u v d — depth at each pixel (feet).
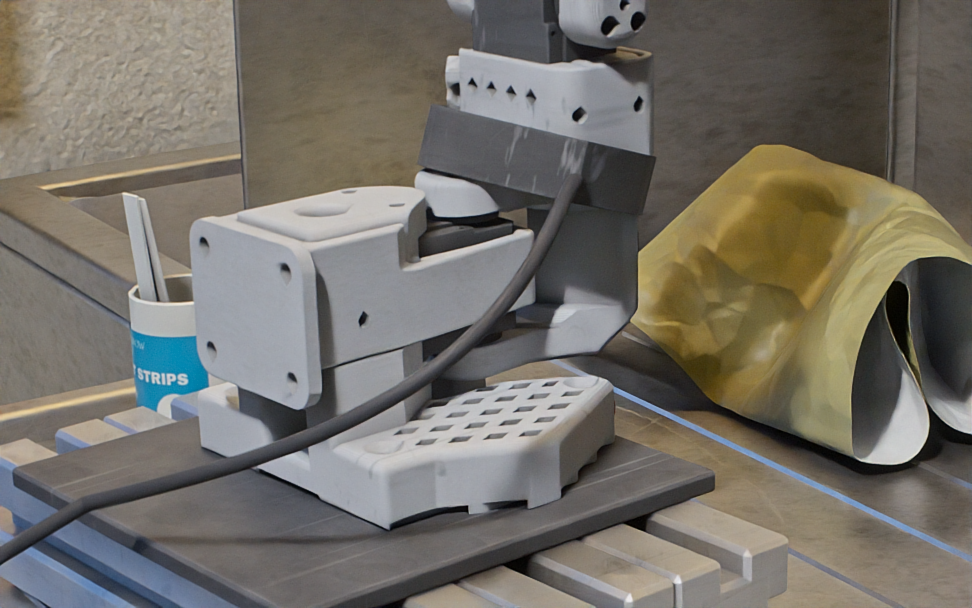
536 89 1.946
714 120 3.180
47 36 3.911
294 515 1.886
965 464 2.460
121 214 3.889
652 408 2.619
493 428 1.913
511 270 1.976
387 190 1.941
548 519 1.879
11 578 2.119
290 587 1.748
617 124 1.971
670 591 1.816
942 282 2.683
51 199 3.692
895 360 2.482
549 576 1.851
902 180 3.420
